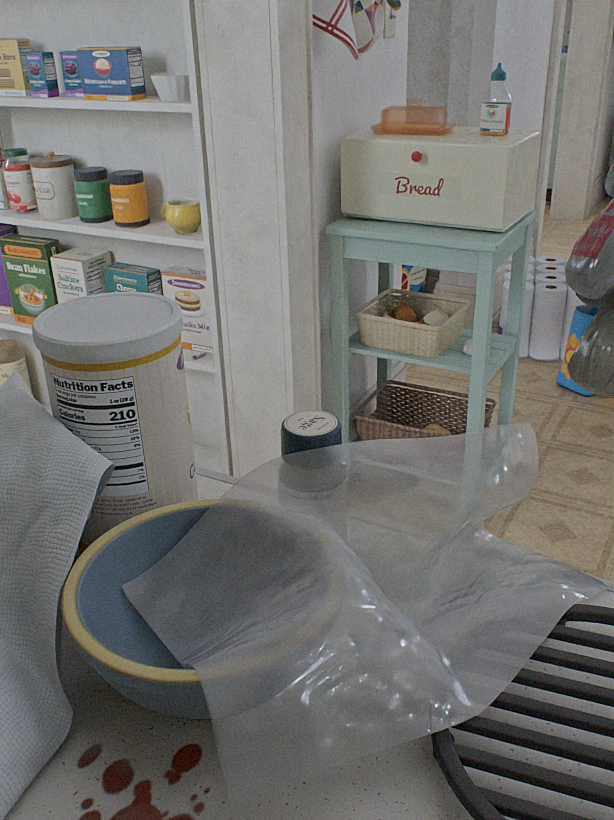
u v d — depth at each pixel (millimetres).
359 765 402
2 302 2460
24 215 2225
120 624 457
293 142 1727
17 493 461
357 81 1976
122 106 1873
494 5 2780
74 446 464
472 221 1784
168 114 1986
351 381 2308
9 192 2212
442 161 1762
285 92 1660
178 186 2062
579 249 2255
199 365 2094
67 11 2006
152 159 2067
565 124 4709
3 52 2039
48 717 419
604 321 2265
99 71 1889
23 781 387
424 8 3067
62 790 395
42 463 461
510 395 2162
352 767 401
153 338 473
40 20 2058
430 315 2072
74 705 443
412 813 377
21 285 2339
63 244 2350
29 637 447
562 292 2930
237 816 379
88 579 439
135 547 476
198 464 2309
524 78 3250
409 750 409
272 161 1722
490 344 2043
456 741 413
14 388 541
